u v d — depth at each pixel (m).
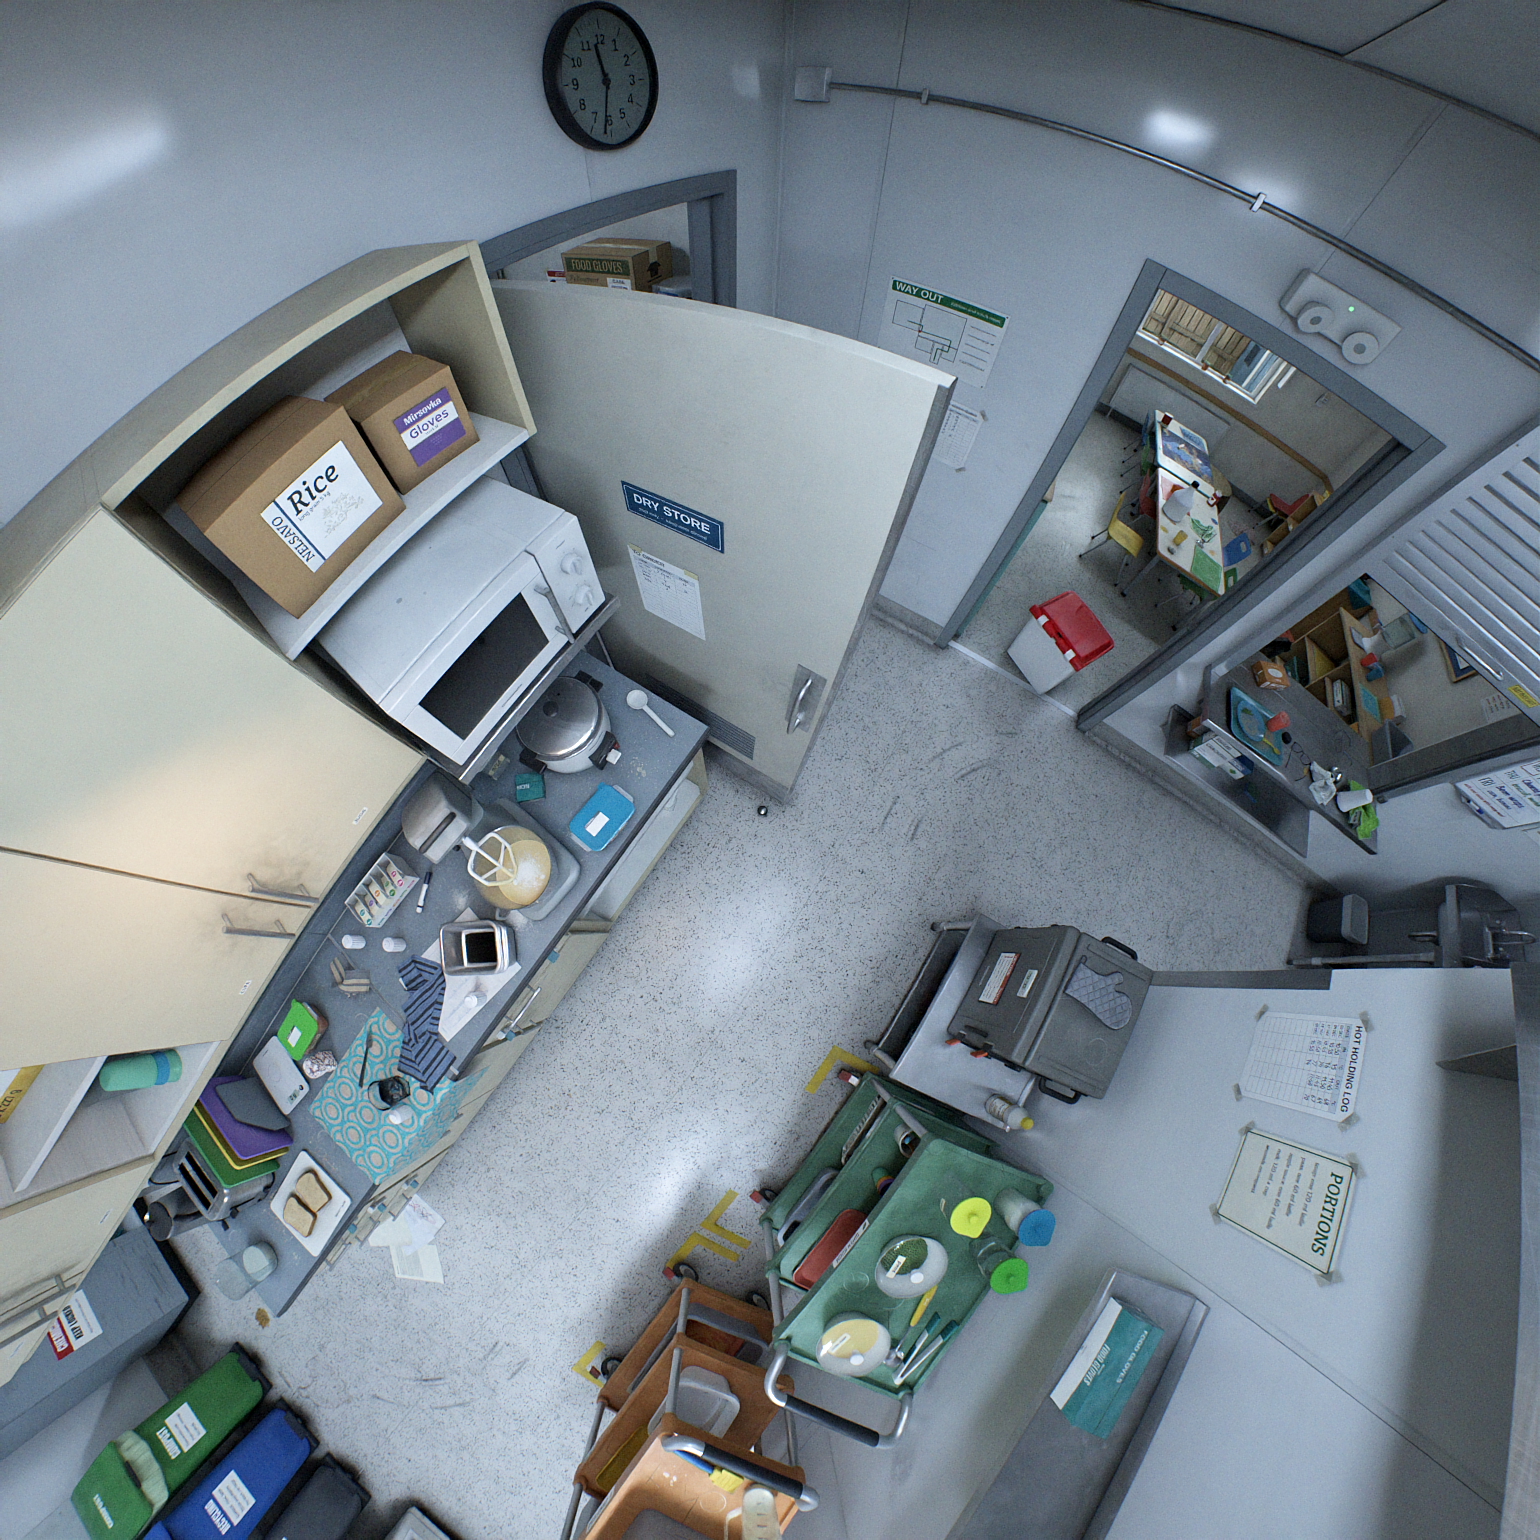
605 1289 1.290
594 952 1.873
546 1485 0.766
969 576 2.177
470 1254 1.319
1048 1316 0.583
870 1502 0.431
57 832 0.287
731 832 2.261
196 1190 0.645
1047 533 3.112
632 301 0.600
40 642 0.236
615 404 0.811
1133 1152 0.771
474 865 1.136
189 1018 0.510
